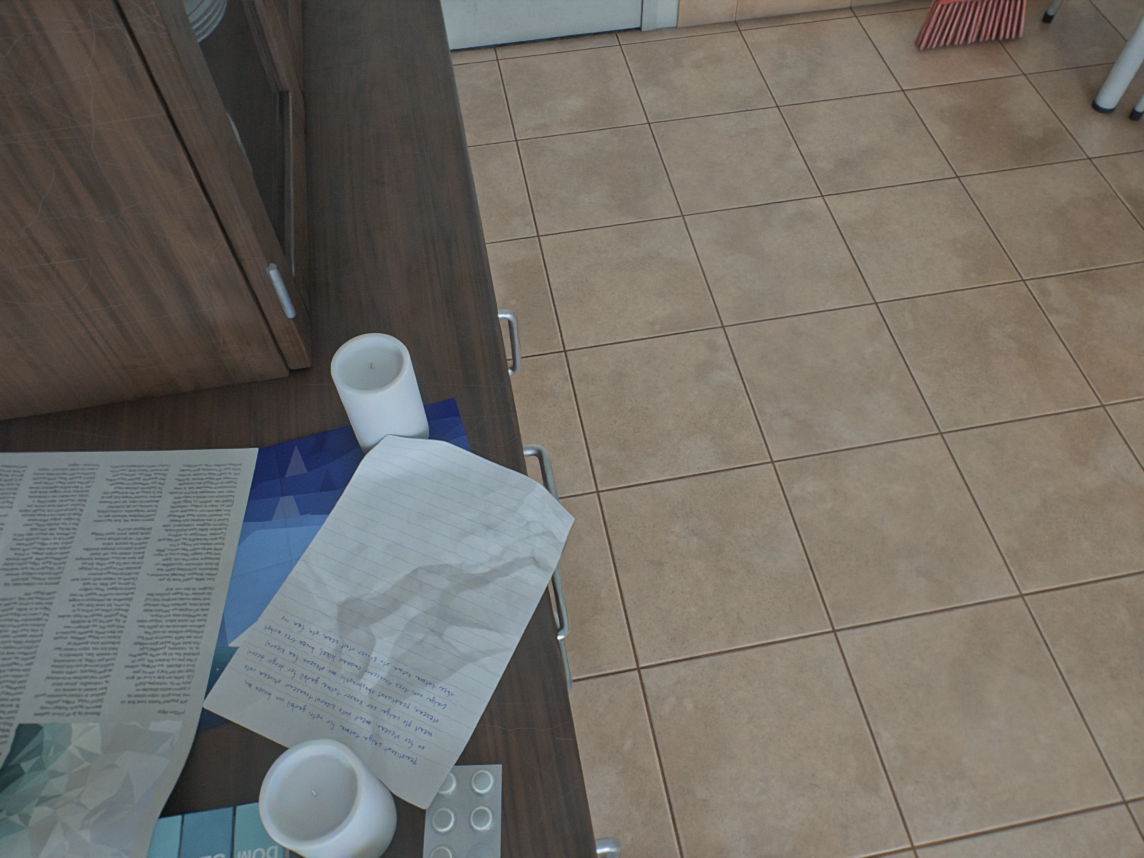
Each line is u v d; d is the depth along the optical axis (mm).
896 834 1235
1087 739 1304
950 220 1906
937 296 1786
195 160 468
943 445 1589
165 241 506
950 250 1857
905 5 2356
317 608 528
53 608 530
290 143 691
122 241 500
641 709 1333
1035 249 1856
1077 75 2183
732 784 1273
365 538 554
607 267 1838
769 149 2039
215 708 496
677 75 2196
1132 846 1224
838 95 2147
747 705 1335
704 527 1502
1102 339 1721
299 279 630
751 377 1677
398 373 526
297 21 827
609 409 1639
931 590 1435
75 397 601
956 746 1300
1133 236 1875
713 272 1827
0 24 390
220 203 494
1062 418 1619
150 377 599
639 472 1563
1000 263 1835
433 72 821
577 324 1753
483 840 457
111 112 434
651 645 1388
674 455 1582
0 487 577
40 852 435
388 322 653
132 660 512
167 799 471
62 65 411
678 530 1499
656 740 1308
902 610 1417
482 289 671
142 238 501
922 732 1311
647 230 1897
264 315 580
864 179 1980
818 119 2097
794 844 1229
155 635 520
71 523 562
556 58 2239
